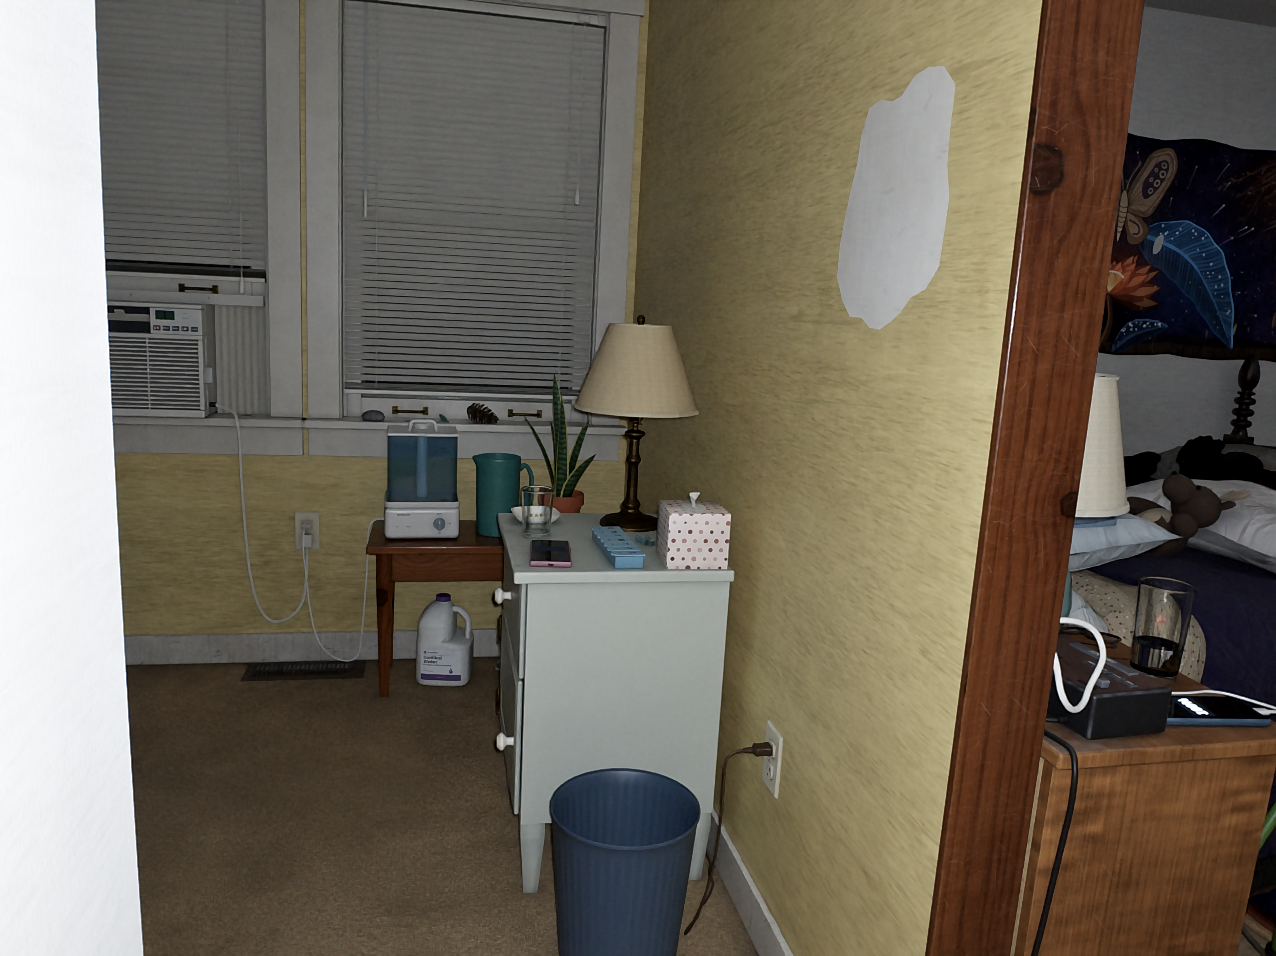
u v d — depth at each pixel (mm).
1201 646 1638
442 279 2712
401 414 2795
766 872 1646
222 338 2664
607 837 1690
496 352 2781
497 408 2851
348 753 2275
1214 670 1617
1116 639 1397
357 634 2831
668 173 2418
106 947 365
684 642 1734
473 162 2665
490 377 2803
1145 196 3093
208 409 2608
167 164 2508
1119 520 1632
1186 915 1202
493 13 2594
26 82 284
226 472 2677
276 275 2587
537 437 2633
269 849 1869
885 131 1239
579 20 2634
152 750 2232
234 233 2580
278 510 2727
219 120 2513
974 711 1039
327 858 1851
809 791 1464
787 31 1597
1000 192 984
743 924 1722
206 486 2673
